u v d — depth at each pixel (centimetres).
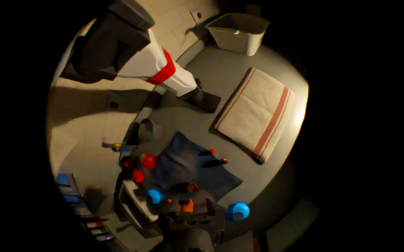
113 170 44.5
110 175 43.1
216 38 32.8
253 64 32.7
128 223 64.1
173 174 37.3
